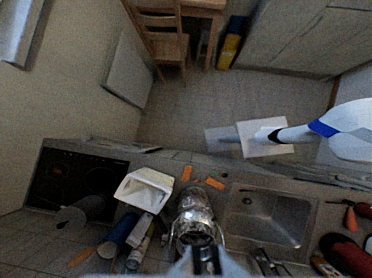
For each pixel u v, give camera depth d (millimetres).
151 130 1463
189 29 1329
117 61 773
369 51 929
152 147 909
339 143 267
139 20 683
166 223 484
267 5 743
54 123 587
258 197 669
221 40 1403
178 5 577
